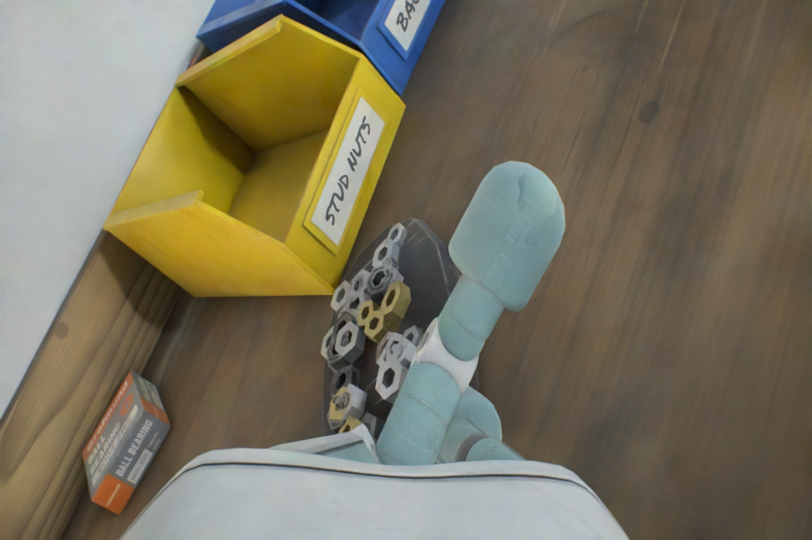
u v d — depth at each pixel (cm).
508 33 40.5
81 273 53.6
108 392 54.6
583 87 33.8
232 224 39.4
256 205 53.9
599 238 28.9
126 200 52.0
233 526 6.3
